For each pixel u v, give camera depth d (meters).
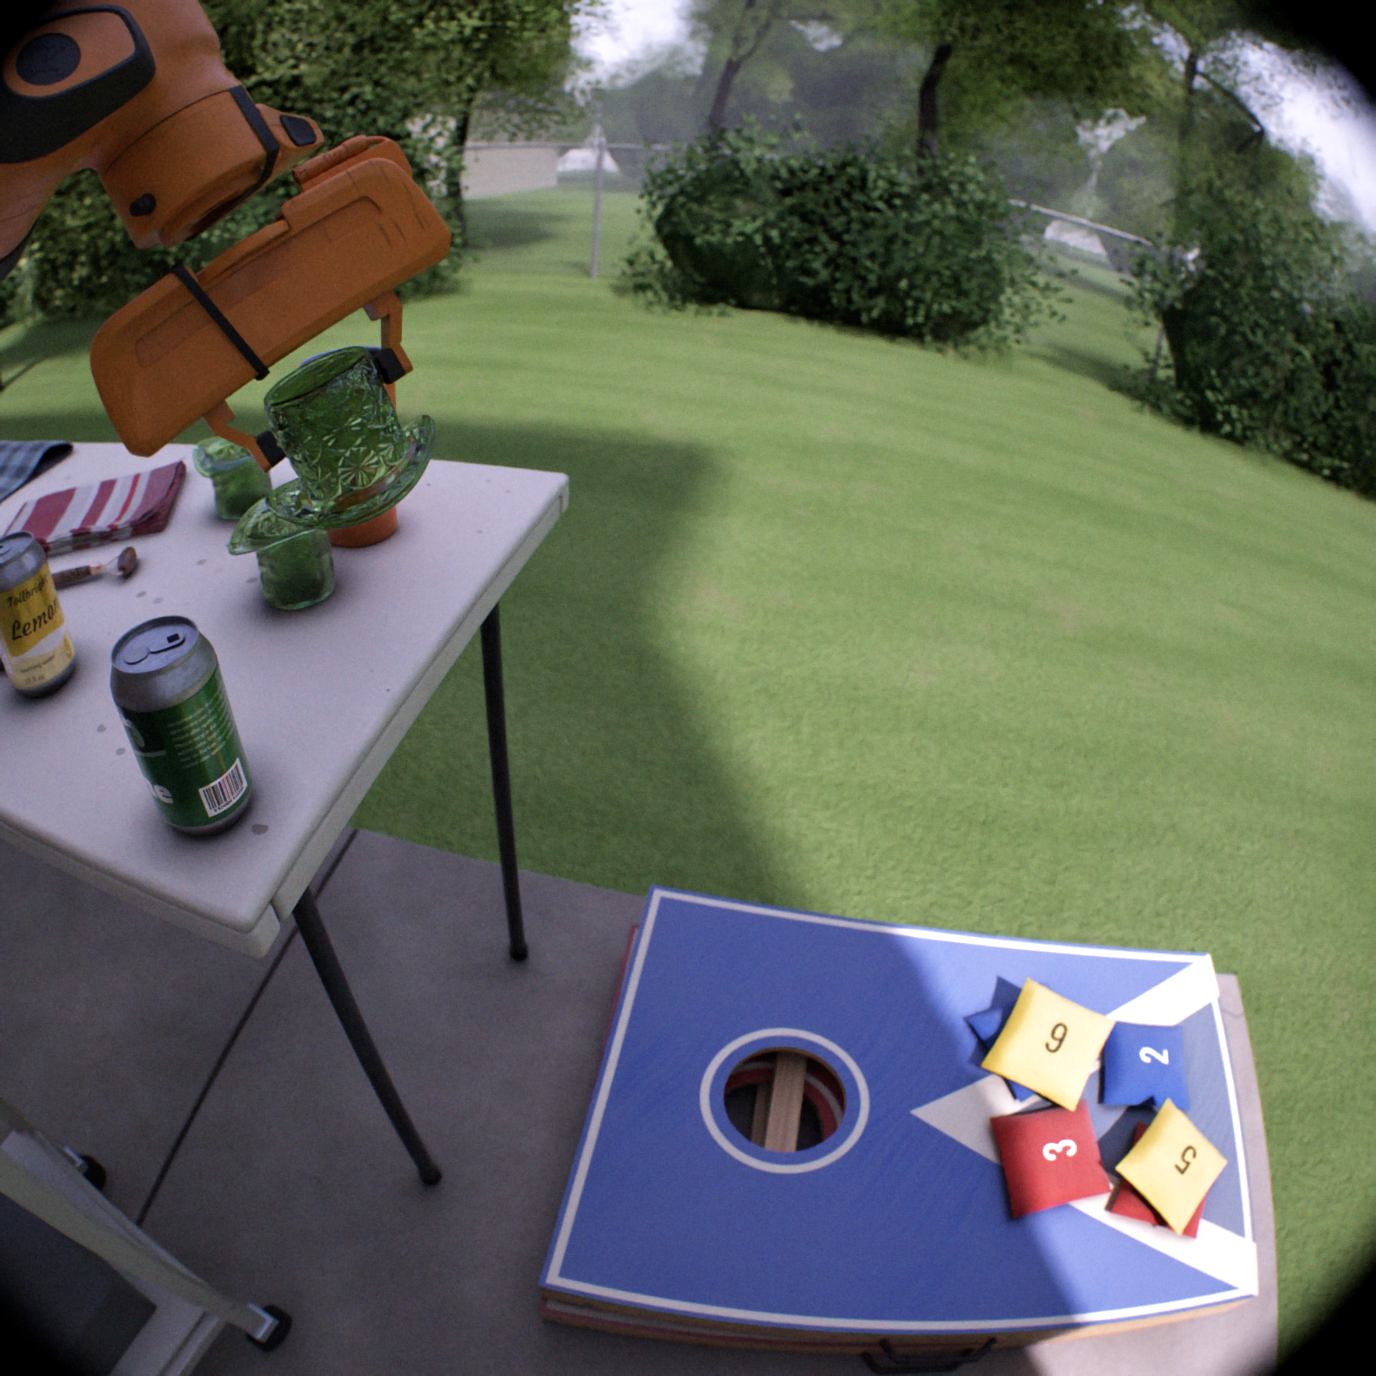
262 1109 0.963
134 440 0.330
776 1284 0.721
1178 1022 0.988
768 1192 0.818
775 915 1.155
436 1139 0.976
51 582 0.502
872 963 1.092
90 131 0.224
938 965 1.090
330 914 1.263
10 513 0.783
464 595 0.666
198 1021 1.057
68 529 0.725
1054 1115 0.862
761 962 1.088
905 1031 1.002
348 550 0.717
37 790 0.445
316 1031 1.085
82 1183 0.639
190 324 0.329
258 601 0.643
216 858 0.427
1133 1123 0.863
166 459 0.899
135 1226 0.620
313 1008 1.116
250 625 0.615
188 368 0.334
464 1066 1.075
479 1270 0.827
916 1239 0.761
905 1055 0.972
